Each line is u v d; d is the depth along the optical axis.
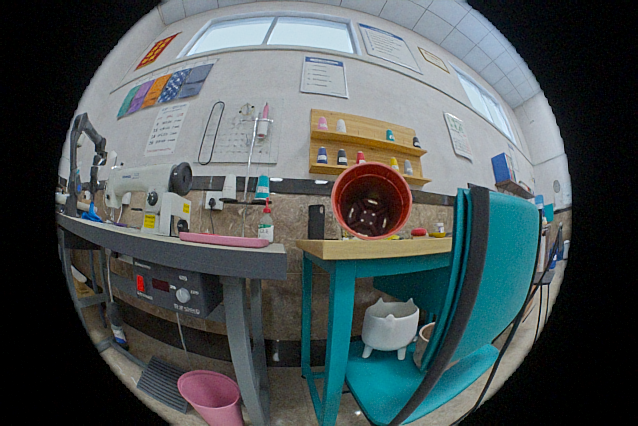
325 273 0.985
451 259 0.151
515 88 1.556
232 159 0.997
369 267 0.364
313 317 0.940
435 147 1.263
